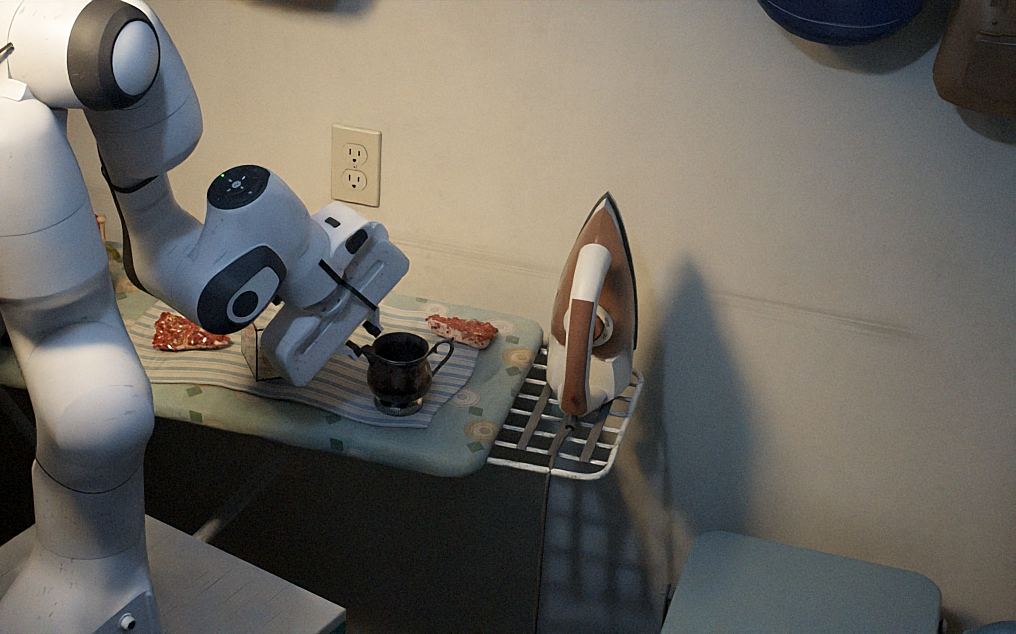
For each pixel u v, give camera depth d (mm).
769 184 2547
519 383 2522
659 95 2521
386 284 2305
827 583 2654
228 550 3041
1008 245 2516
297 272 2166
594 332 2450
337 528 2973
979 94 2308
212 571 2218
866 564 2699
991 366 2603
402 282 2740
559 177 2608
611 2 2475
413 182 2660
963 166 2478
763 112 2501
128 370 1874
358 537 2973
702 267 2626
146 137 1931
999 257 2526
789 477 2755
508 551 2924
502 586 2958
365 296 2289
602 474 2384
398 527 2947
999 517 2712
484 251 2687
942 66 2316
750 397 2706
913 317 2594
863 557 2792
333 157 2662
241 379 2455
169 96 1923
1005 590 2767
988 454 2668
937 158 2480
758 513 2795
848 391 2668
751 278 2618
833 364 2654
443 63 2566
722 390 2711
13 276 1819
